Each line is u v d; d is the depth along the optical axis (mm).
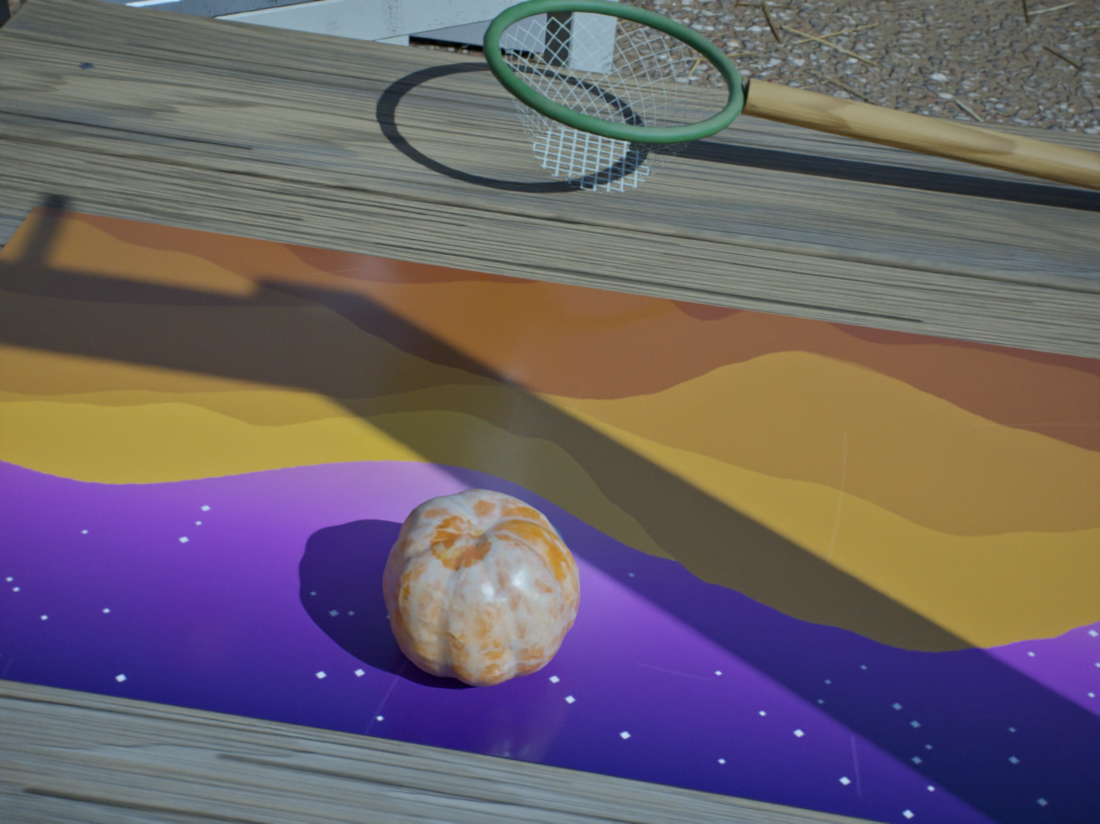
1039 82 2266
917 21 2391
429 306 720
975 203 823
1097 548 629
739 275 758
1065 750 550
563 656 565
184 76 864
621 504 628
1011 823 525
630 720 545
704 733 543
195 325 697
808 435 669
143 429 642
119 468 623
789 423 674
